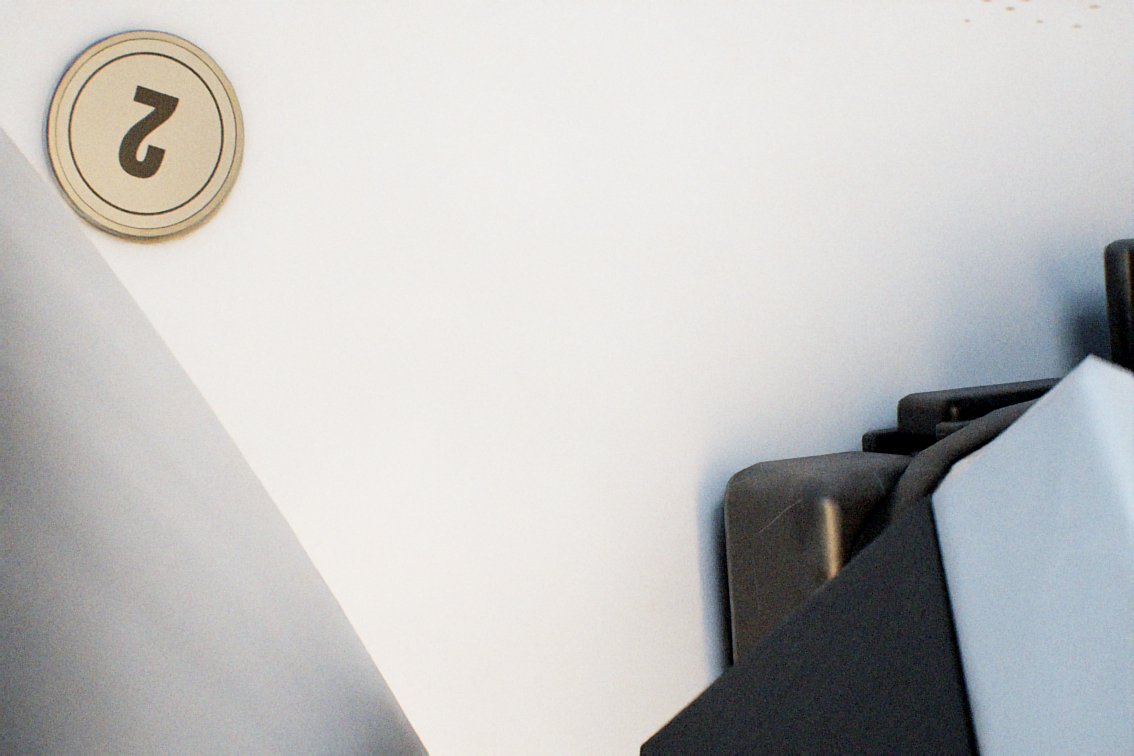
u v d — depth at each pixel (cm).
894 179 37.8
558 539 35.5
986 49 38.5
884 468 34.4
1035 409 6.0
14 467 6.4
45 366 7.2
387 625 34.4
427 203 34.5
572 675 35.7
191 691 6.5
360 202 34.1
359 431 34.2
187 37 33.0
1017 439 6.0
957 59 38.2
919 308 38.0
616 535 35.9
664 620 36.3
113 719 5.9
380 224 34.2
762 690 6.1
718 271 36.5
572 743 35.7
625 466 36.0
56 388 7.2
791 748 5.8
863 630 5.9
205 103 32.9
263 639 7.5
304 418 33.8
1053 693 5.0
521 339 35.2
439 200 34.6
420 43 34.4
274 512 9.6
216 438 9.2
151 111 32.6
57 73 32.2
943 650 5.5
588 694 35.8
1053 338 39.1
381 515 34.4
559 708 35.6
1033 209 38.9
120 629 6.3
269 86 33.5
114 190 32.4
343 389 34.1
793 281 37.1
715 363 36.5
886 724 5.5
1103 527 5.3
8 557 5.9
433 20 34.5
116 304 9.1
